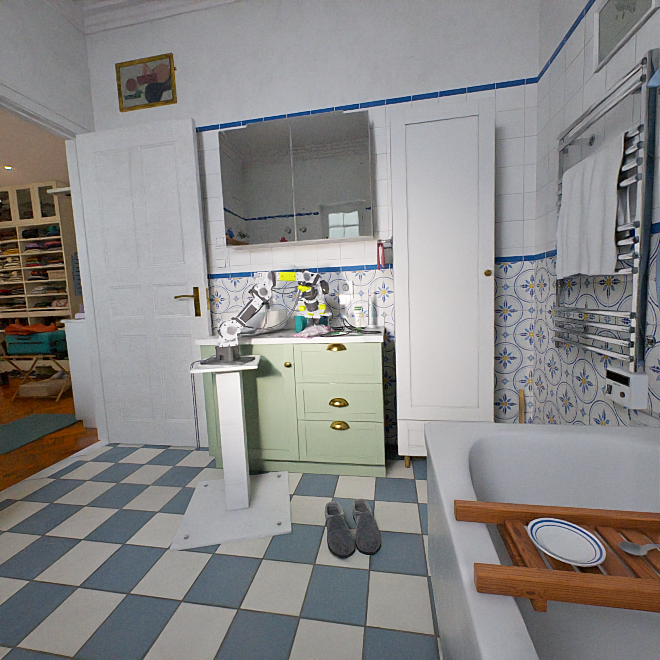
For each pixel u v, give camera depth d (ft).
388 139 6.347
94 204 7.029
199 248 6.707
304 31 6.442
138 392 7.348
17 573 3.988
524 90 5.864
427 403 5.646
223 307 7.309
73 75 6.959
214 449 6.031
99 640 3.147
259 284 4.962
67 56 6.838
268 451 5.843
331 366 5.507
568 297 4.989
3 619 3.404
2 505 5.388
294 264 6.925
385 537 4.313
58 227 15.211
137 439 7.444
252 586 3.665
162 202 6.779
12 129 10.604
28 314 15.924
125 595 3.622
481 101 5.011
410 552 4.046
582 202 3.934
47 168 13.687
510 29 5.829
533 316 6.214
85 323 8.290
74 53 6.995
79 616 3.400
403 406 5.698
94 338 7.554
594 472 3.008
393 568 3.823
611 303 4.024
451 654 2.228
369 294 6.355
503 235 6.163
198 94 6.943
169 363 7.134
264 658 2.927
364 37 6.262
